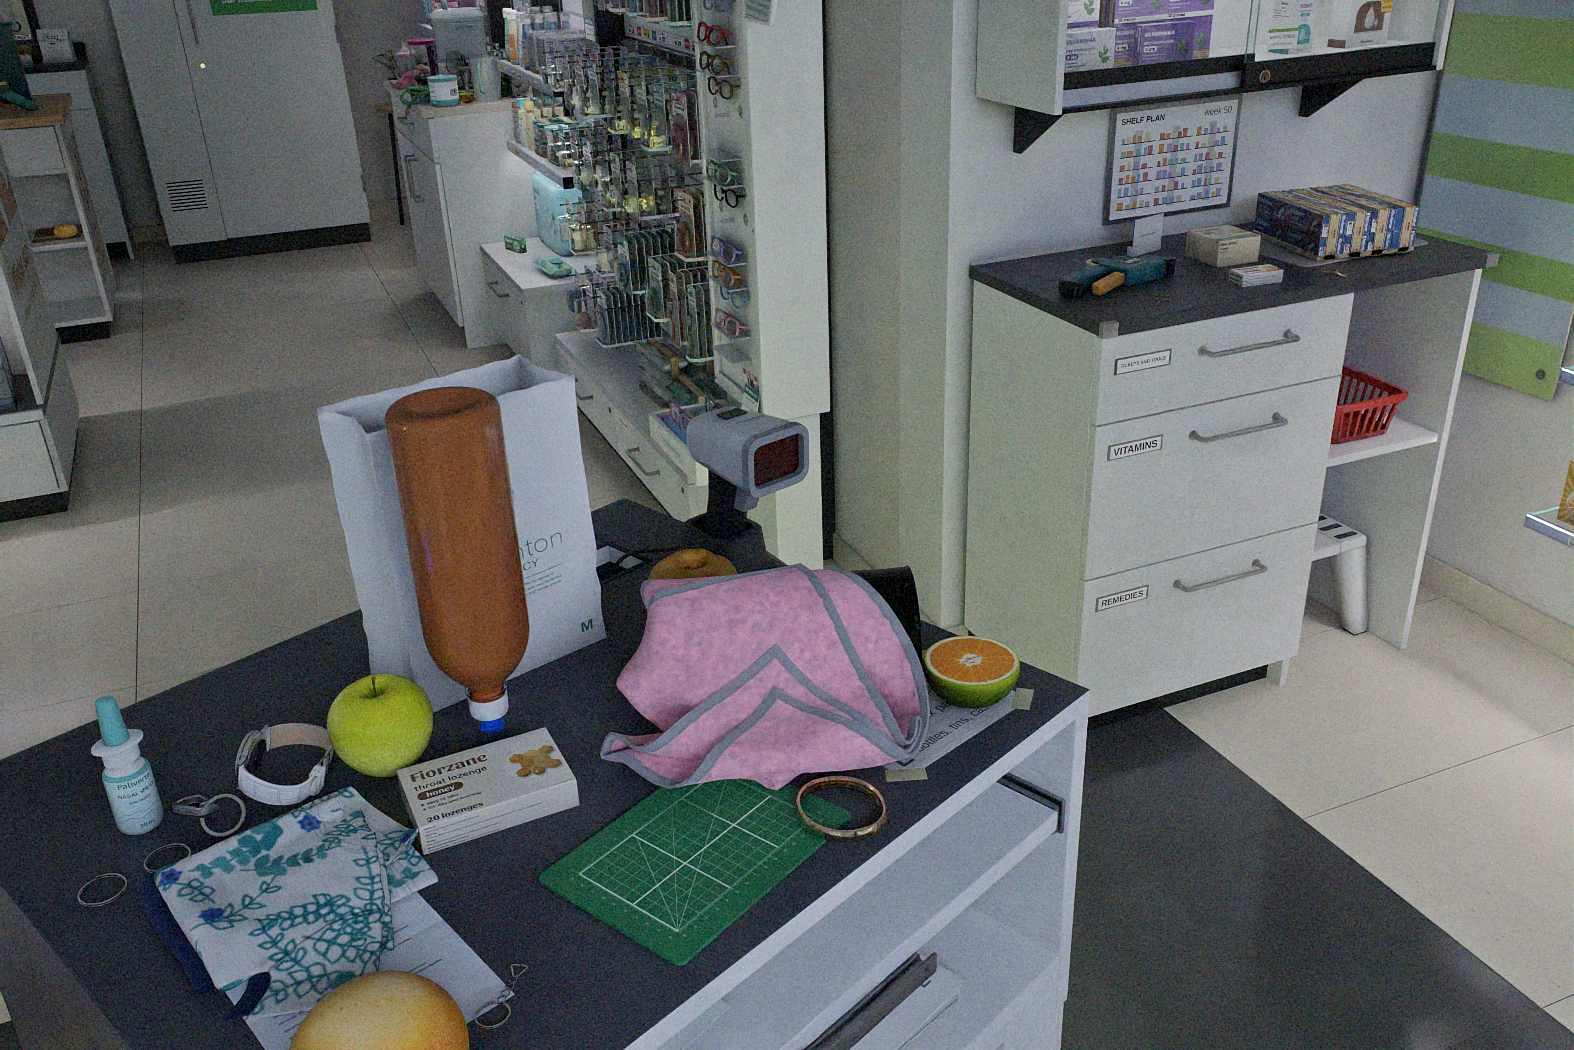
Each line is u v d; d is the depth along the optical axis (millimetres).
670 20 2945
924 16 2511
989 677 1028
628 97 3365
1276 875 2332
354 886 870
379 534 1030
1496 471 2997
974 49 2461
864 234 2932
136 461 4234
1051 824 1100
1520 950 2159
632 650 1154
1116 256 2656
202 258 6542
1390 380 2851
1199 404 2436
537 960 824
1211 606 2651
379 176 7297
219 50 6192
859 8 2743
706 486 3347
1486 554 3067
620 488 3922
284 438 4373
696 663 1004
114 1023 792
